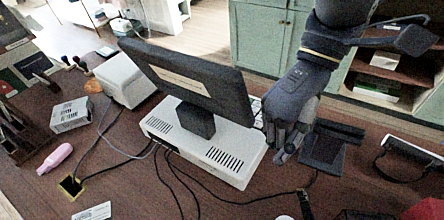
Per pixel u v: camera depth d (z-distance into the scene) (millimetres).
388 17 1423
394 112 1655
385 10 1524
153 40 2910
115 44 1019
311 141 542
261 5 1639
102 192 516
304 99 292
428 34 197
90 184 533
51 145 632
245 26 1841
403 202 437
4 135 606
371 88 1695
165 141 548
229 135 526
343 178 482
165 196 494
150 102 717
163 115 594
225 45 2640
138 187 516
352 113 1745
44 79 835
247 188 489
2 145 585
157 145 595
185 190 500
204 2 3645
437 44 1255
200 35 2873
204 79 346
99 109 719
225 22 3060
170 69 386
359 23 272
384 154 491
